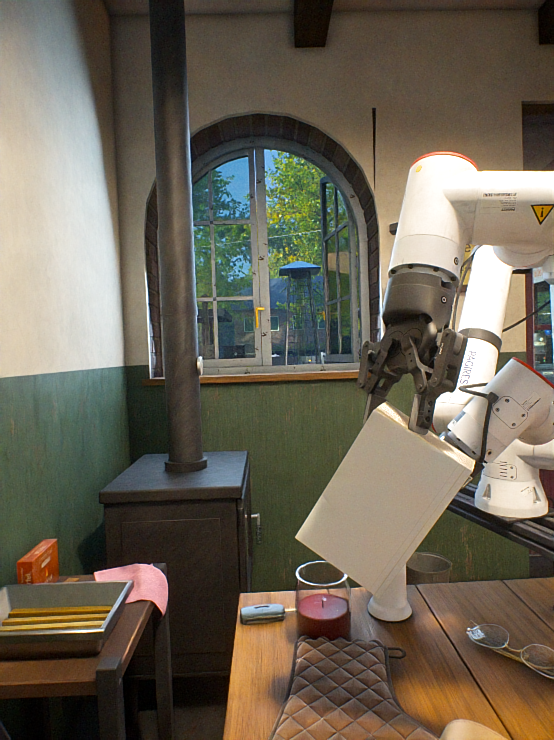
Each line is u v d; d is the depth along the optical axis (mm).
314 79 2198
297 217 29545
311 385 2249
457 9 2198
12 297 1248
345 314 2697
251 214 2500
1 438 1169
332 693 529
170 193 1601
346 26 2193
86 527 1680
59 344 1522
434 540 2295
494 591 788
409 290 505
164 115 1592
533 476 1009
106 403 1936
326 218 2934
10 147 1262
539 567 2451
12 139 1273
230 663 1473
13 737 1142
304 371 2519
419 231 516
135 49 2170
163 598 1148
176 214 1606
